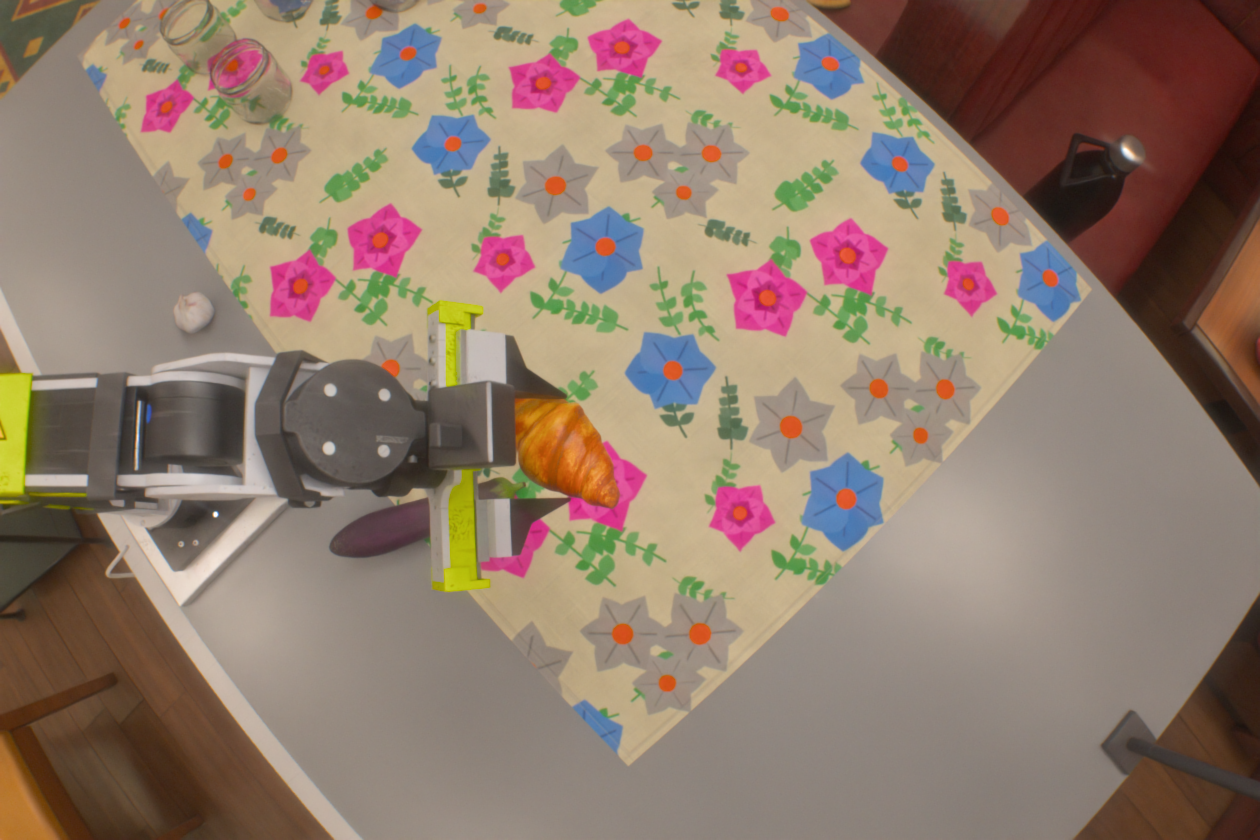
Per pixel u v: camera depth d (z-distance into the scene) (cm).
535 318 82.5
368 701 75.7
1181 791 144.5
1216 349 87.3
